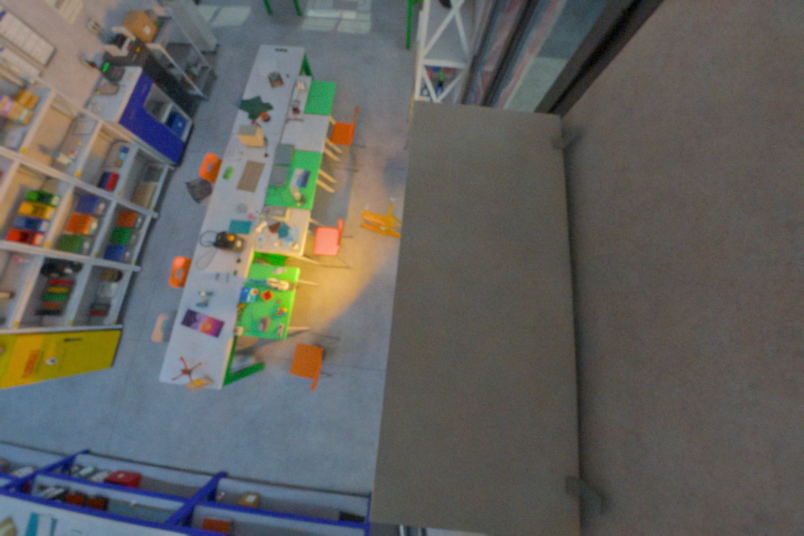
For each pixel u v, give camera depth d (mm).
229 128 3505
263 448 2612
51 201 2152
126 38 2560
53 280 2254
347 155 3410
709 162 242
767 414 184
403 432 362
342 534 2073
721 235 228
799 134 179
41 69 2122
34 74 2080
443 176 455
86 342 2495
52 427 2628
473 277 414
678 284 263
